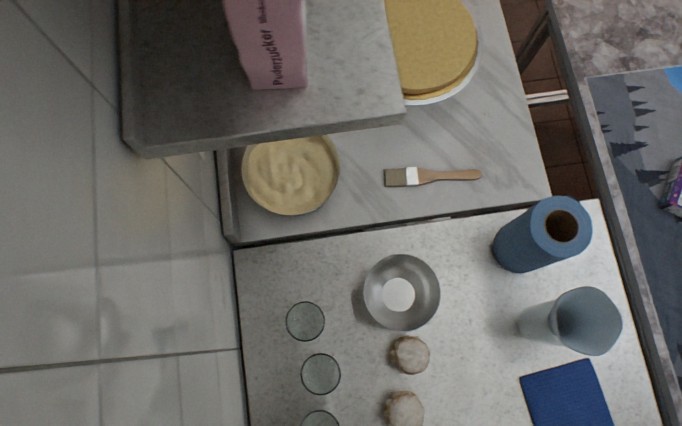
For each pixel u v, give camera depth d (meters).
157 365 0.512
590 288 0.798
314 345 0.972
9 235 0.295
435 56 0.987
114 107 0.495
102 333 0.399
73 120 0.400
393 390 0.951
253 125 0.524
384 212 1.038
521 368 0.960
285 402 0.946
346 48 0.546
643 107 1.190
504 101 1.100
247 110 0.528
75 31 0.425
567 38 1.237
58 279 0.344
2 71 0.310
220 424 0.736
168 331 0.562
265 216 1.036
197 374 0.653
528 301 0.992
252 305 0.991
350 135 1.080
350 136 1.080
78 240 0.381
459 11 1.012
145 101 0.531
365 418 0.939
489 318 0.984
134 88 0.510
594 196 1.982
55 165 0.361
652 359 1.074
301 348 0.971
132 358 0.456
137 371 0.458
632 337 0.974
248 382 0.955
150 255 0.538
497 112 1.093
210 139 0.521
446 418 0.938
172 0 0.563
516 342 0.972
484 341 0.973
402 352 0.903
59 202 0.360
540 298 0.993
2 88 0.308
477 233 1.026
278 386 0.953
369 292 0.977
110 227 0.443
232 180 1.022
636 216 1.123
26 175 0.322
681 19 1.251
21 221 0.309
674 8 1.259
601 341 0.798
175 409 0.547
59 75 0.386
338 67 0.541
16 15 0.335
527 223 0.837
